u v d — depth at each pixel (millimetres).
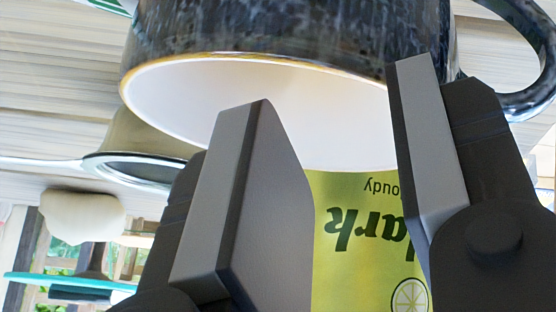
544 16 129
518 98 124
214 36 98
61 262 5244
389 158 151
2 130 352
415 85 82
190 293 65
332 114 160
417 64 87
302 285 86
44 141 366
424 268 66
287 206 89
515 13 132
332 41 99
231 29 98
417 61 88
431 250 56
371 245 181
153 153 257
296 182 97
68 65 250
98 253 2506
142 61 104
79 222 481
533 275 51
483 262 54
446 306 51
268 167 85
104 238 510
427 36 111
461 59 214
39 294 5163
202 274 64
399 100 81
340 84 160
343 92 160
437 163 68
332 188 184
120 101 286
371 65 102
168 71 136
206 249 67
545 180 3015
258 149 83
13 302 5008
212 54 98
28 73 262
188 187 85
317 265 178
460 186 64
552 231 54
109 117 310
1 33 226
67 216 478
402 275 183
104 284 2249
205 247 67
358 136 157
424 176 67
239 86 154
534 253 53
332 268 177
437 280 53
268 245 77
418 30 109
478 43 202
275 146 91
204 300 66
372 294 178
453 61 120
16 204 5220
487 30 197
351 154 156
